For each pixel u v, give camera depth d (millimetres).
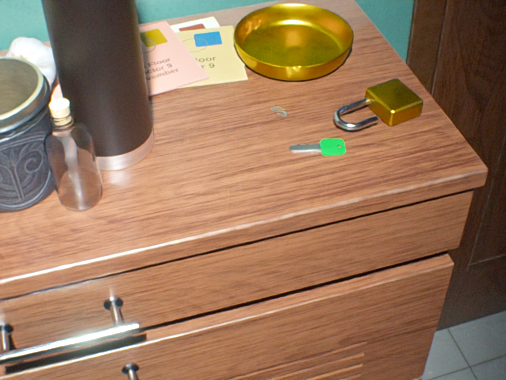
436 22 977
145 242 593
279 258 656
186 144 679
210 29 816
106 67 580
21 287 575
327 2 862
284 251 651
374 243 683
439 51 1015
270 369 782
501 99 1118
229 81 745
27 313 607
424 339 836
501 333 1547
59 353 676
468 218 1302
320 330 756
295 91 735
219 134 689
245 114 710
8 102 634
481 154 1193
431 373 1481
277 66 723
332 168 653
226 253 630
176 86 736
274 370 783
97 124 617
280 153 669
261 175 648
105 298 623
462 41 1014
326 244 663
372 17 943
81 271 583
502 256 1415
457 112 1108
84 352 677
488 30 1014
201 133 690
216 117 707
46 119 588
